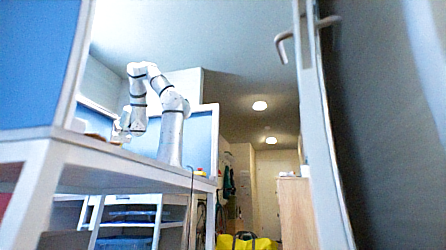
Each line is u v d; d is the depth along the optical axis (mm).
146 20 2486
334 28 635
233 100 4149
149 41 2778
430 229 495
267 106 4347
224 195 5760
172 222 2306
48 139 557
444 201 439
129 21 2516
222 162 5972
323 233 437
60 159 574
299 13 587
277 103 4217
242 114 4743
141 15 2431
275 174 7095
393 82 557
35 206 524
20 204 517
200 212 4372
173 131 1213
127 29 2624
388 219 684
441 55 383
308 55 552
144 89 1574
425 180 480
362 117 777
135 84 1529
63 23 654
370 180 775
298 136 5925
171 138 1198
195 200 2667
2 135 590
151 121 1985
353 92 850
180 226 2575
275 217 6741
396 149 573
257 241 2927
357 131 844
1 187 1300
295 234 2115
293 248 2090
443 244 466
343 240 423
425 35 418
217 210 4282
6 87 636
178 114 1252
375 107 666
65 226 2644
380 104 632
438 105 396
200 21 2458
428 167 465
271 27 2515
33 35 676
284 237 2133
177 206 2657
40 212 533
